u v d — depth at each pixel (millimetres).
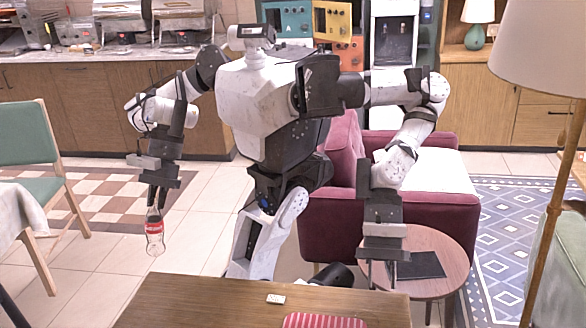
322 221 1886
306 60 1012
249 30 1090
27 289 2312
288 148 1180
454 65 2977
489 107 3071
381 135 2343
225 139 3294
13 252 2607
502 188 2830
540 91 753
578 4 684
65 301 2213
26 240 2083
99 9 3181
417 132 1042
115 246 2586
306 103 1047
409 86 1060
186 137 3329
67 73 3255
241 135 1214
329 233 1910
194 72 1302
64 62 3214
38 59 3231
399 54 3166
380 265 1544
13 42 3522
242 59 1233
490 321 1910
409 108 1127
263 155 1191
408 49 3137
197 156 3480
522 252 2284
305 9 3044
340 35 2918
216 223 2720
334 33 2953
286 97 1085
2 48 3471
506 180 2913
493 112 3083
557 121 3028
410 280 1469
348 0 3250
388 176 961
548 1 720
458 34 3218
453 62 2970
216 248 2502
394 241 950
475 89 3029
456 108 3119
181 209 2890
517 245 2334
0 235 1710
